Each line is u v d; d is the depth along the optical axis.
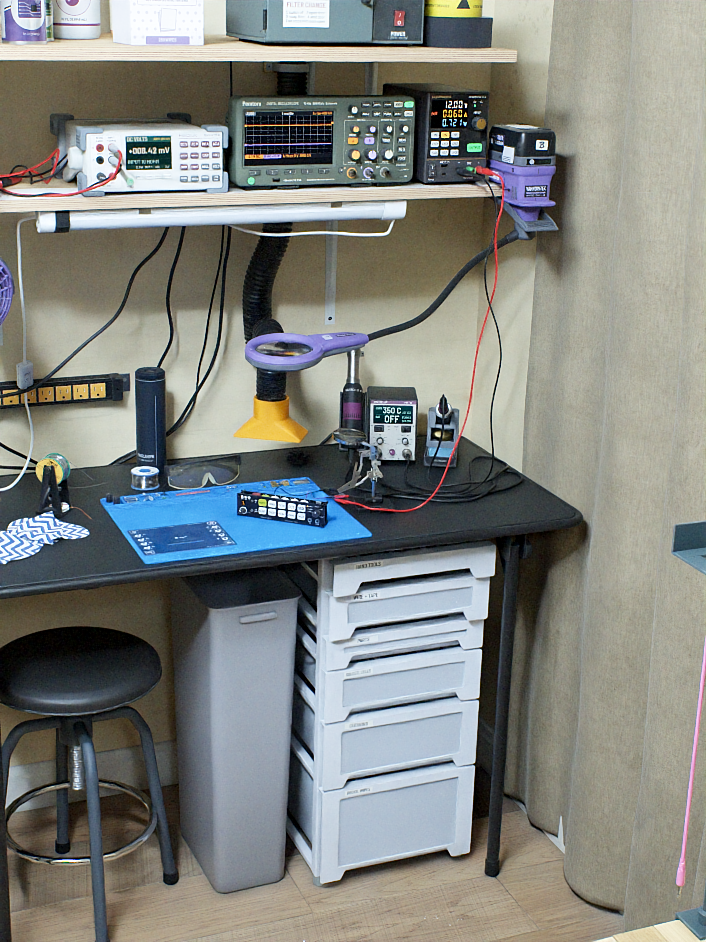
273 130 2.443
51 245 2.774
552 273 2.788
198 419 2.991
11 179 2.444
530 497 2.800
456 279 2.604
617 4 2.501
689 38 2.292
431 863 2.954
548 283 2.802
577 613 2.854
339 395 3.092
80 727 2.638
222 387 2.989
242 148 2.431
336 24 2.340
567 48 2.656
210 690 2.695
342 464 2.957
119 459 2.939
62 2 2.340
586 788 2.763
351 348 2.600
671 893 2.554
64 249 2.785
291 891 2.853
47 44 2.200
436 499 2.759
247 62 2.807
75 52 2.165
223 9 2.760
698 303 2.277
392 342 3.101
